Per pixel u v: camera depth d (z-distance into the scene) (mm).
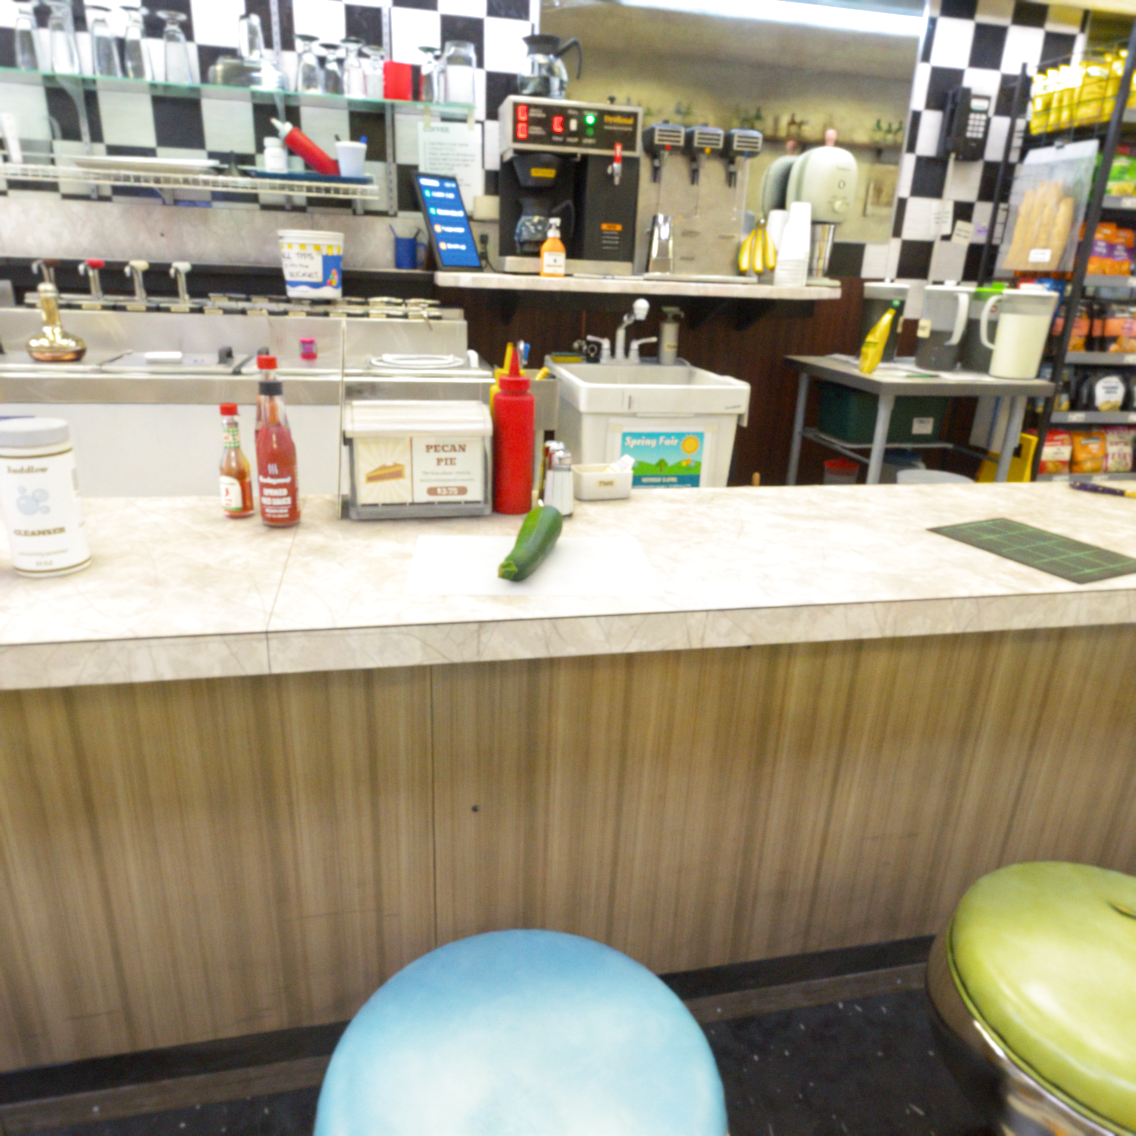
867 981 1371
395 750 1046
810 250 2853
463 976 842
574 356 2794
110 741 962
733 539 1156
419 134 2632
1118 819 1379
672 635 920
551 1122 705
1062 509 1382
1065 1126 792
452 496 1184
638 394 2365
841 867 1282
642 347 3025
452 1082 734
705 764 1157
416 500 1171
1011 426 2656
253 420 2188
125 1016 1098
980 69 2935
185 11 2398
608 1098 726
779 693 1142
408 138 2631
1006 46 2925
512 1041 775
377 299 2606
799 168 2799
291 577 954
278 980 1131
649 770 1140
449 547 1074
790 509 1313
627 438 2413
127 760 975
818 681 1149
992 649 1195
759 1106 1174
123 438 2136
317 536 1094
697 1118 715
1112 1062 783
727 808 1193
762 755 1173
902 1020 1320
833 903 1306
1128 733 1314
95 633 797
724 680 1115
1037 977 873
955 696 1211
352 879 1099
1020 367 2556
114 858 1015
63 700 934
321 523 1147
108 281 2572
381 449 1139
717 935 1277
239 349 2461
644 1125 705
